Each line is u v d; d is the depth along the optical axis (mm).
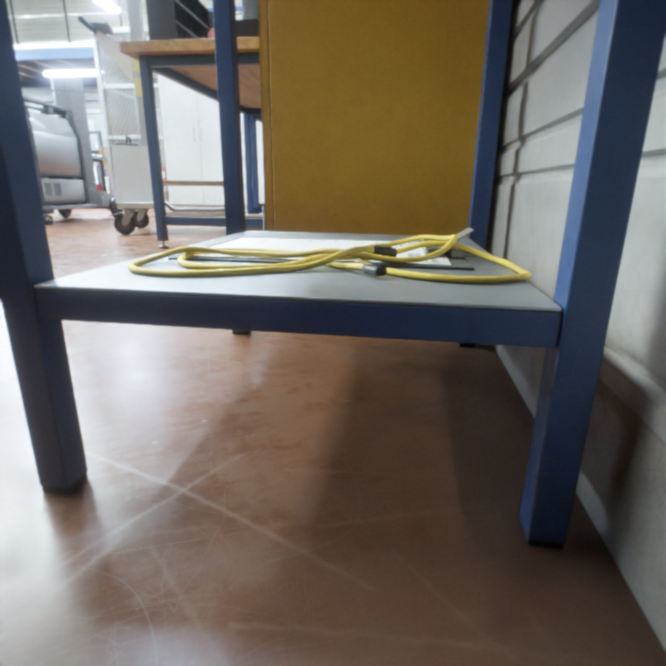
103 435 530
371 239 740
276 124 904
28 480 447
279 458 489
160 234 2141
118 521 394
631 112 274
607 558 360
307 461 484
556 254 531
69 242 2356
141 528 386
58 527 386
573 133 497
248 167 3272
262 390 653
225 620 305
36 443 414
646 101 271
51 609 311
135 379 685
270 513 406
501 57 701
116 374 703
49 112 3573
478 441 527
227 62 759
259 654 283
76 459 434
